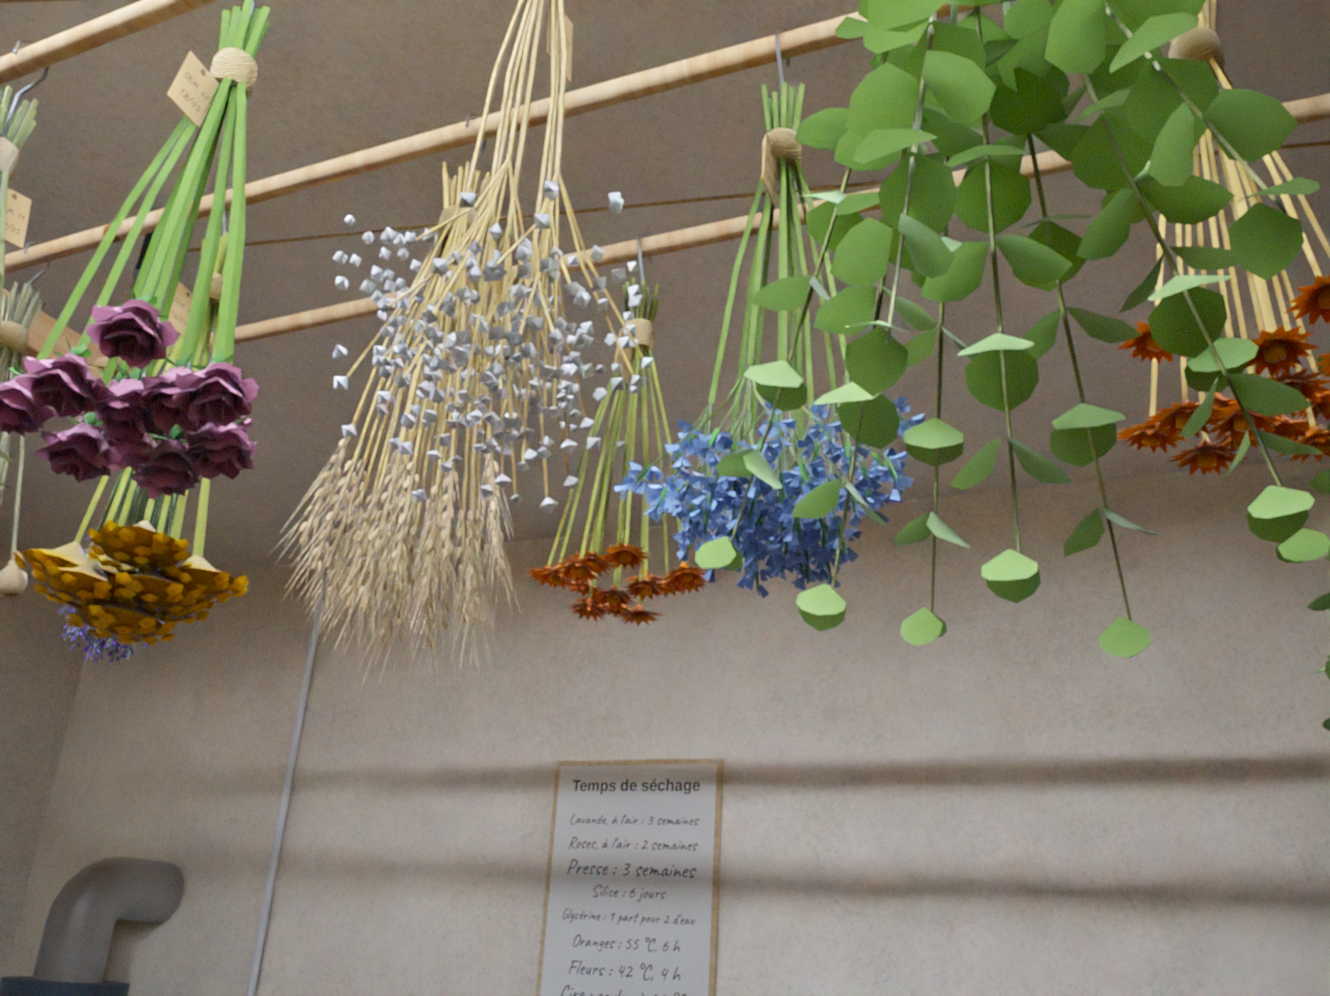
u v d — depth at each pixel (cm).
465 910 192.7
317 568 62.0
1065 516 176.9
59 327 53.6
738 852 177.3
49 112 109.0
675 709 191.4
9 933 231.5
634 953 176.9
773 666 187.2
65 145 113.7
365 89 104.0
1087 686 165.7
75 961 196.0
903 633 42.5
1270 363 46.1
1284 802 149.5
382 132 109.5
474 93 103.7
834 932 166.7
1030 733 166.4
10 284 139.6
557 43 53.0
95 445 53.0
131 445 57.7
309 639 230.9
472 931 190.6
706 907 175.1
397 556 59.7
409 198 119.1
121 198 121.7
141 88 105.3
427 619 62.9
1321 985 140.0
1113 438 38.7
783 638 188.4
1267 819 149.6
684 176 113.3
